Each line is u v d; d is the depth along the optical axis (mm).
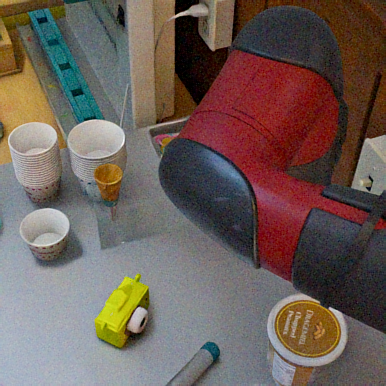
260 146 477
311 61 513
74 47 1760
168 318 1110
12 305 1120
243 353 1070
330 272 424
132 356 1062
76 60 1722
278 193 443
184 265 1184
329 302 439
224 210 456
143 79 1380
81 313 1113
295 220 434
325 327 970
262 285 1159
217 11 1309
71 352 1064
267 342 1084
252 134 479
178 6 1635
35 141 1244
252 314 1119
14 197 1283
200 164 469
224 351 1071
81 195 1290
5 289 1141
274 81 503
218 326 1102
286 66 509
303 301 999
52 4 1853
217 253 1203
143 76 1375
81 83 1580
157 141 1371
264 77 504
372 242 411
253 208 444
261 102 492
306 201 436
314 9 1059
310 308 991
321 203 434
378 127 987
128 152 1373
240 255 472
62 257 1189
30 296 1133
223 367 1052
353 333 1099
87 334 1086
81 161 1192
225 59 1456
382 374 1051
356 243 411
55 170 1224
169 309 1122
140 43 1315
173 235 1229
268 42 516
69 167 1340
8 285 1147
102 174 1143
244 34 536
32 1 1824
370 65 961
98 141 1274
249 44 523
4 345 1070
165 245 1213
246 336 1091
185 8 1592
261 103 492
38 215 1194
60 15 1887
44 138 1238
